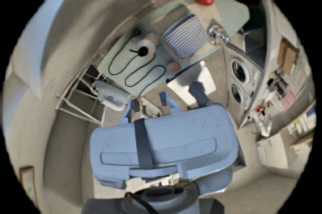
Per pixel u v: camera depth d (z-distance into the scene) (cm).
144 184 82.3
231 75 135.2
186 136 9.1
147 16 24.3
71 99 90.6
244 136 187.5
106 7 18.9
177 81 76.6
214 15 22.0
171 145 8.9
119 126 11.4
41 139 26.1
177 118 10.3
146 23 26.9
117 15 38.9
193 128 9.3
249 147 163.9
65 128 71.9
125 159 9.3
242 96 121.2
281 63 24.2
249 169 134.2
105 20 32.2
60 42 13.1
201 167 6.4
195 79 76.2
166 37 27.9
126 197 7.5
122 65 41.8
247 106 115.6
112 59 37.6
